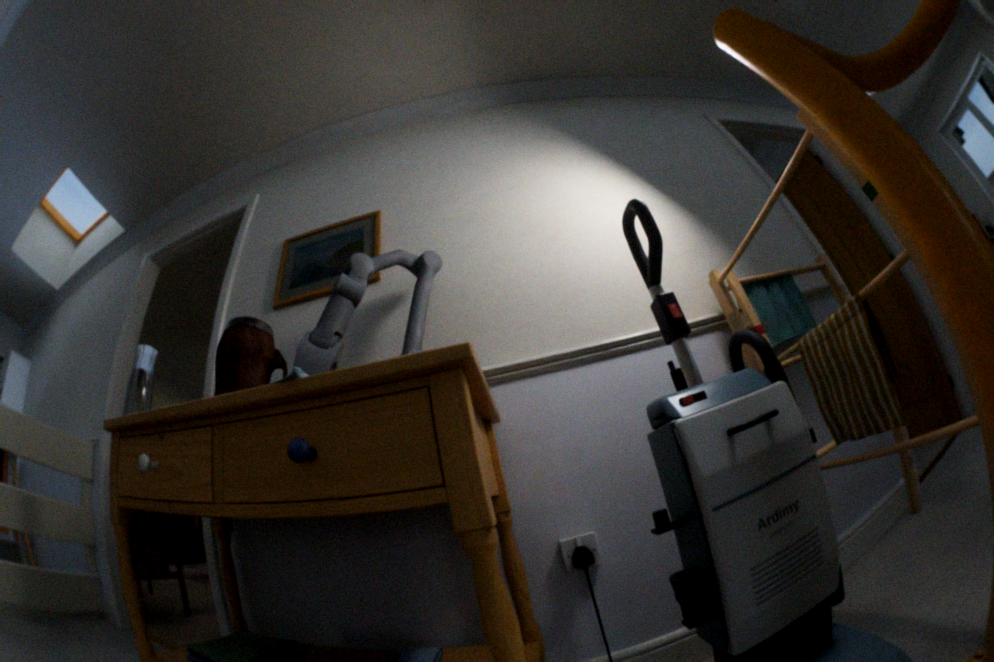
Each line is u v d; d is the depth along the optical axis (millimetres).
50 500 409
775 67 273
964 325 136
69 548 508
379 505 393
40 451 439
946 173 1425
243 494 390
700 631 420
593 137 1378
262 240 1218
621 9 1172
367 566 707
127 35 468
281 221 1257
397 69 1295
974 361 126
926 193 152
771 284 925
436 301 1033
